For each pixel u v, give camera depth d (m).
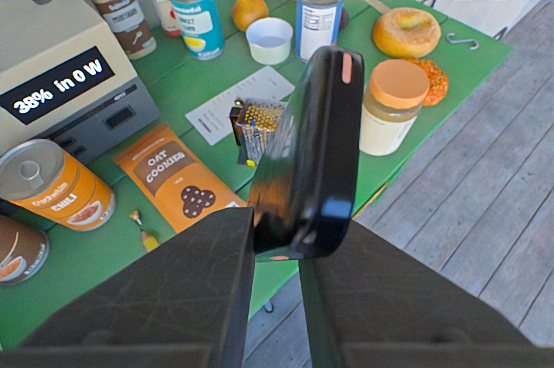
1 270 0.319
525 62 1.556
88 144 0.408
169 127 0.444
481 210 1.167
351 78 0.067
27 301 0.343
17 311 0.338
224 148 0.442
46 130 0.354
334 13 0.444
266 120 0.373
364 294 0.058
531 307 0.998
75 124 0.375
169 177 0.374
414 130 0.451
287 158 0.075
